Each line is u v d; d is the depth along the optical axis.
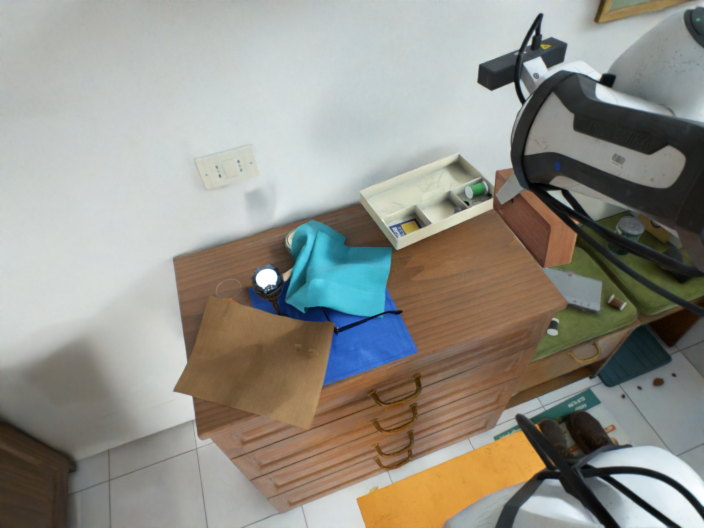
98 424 1.506
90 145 0.822
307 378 0.857
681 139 0.269
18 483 1.269
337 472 1.288
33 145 0.788
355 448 1.194
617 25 1.031
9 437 1.291
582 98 0.367
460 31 0.908
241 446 0.928
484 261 1.012
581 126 0.352
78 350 1.209
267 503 1.510
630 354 1.747
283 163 0.996
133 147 0.852
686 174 0.261
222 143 0.910
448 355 0.946
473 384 1.157
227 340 0.909
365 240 1.070
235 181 0.976
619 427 1.595
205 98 0.831
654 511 0.364
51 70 0.714
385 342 0.900
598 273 1.448
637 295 1.395
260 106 0.880
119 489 1.562
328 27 0.813
